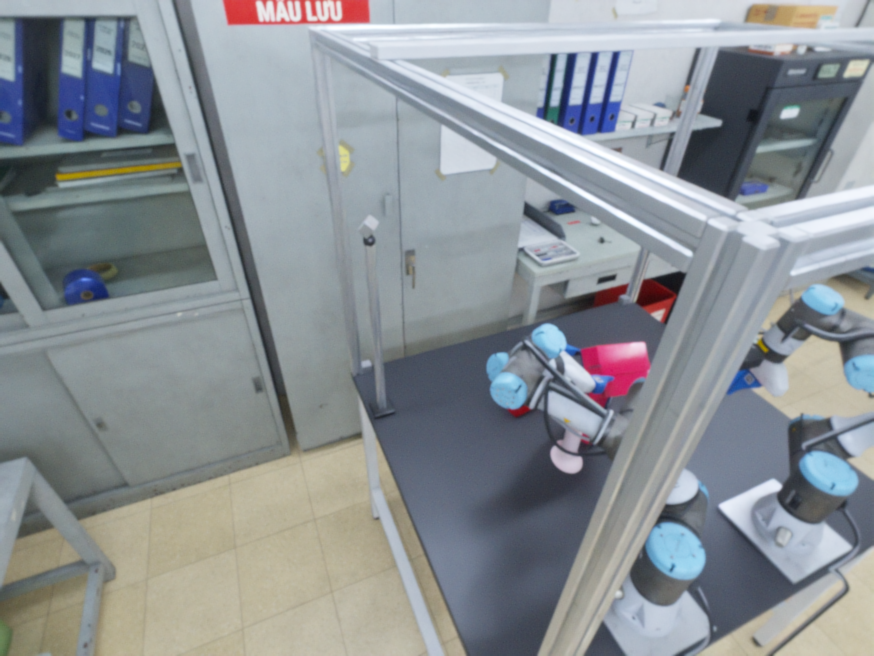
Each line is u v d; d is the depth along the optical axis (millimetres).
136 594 1646
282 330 1689
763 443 1247
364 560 1755
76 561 1605
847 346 839
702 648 802
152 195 1670
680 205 228
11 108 1149
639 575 835
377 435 1247
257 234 1459
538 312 2821
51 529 1830
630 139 2395
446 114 442
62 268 1676
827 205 231
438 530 1036
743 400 1373
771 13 2141
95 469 1780
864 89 2576
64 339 1436
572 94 1778
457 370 1454
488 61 1441
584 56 1711
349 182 1482
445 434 1252
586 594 398
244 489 1985
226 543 1798
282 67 1236
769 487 1125
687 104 1366
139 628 1562
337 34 807
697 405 255
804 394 2502
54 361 1470
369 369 1433
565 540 1023
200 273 1665
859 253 232
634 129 1997
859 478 1164
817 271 224
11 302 1450
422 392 1375
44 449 1650
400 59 589
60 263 1675
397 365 1468
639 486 302
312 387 1896
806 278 223
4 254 1258
